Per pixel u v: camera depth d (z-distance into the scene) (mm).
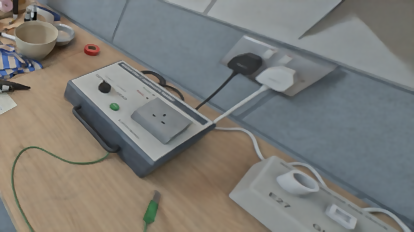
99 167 483
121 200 432
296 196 380
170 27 639
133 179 463
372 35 362
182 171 474
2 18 1036
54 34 765
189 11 585
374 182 414
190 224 400
